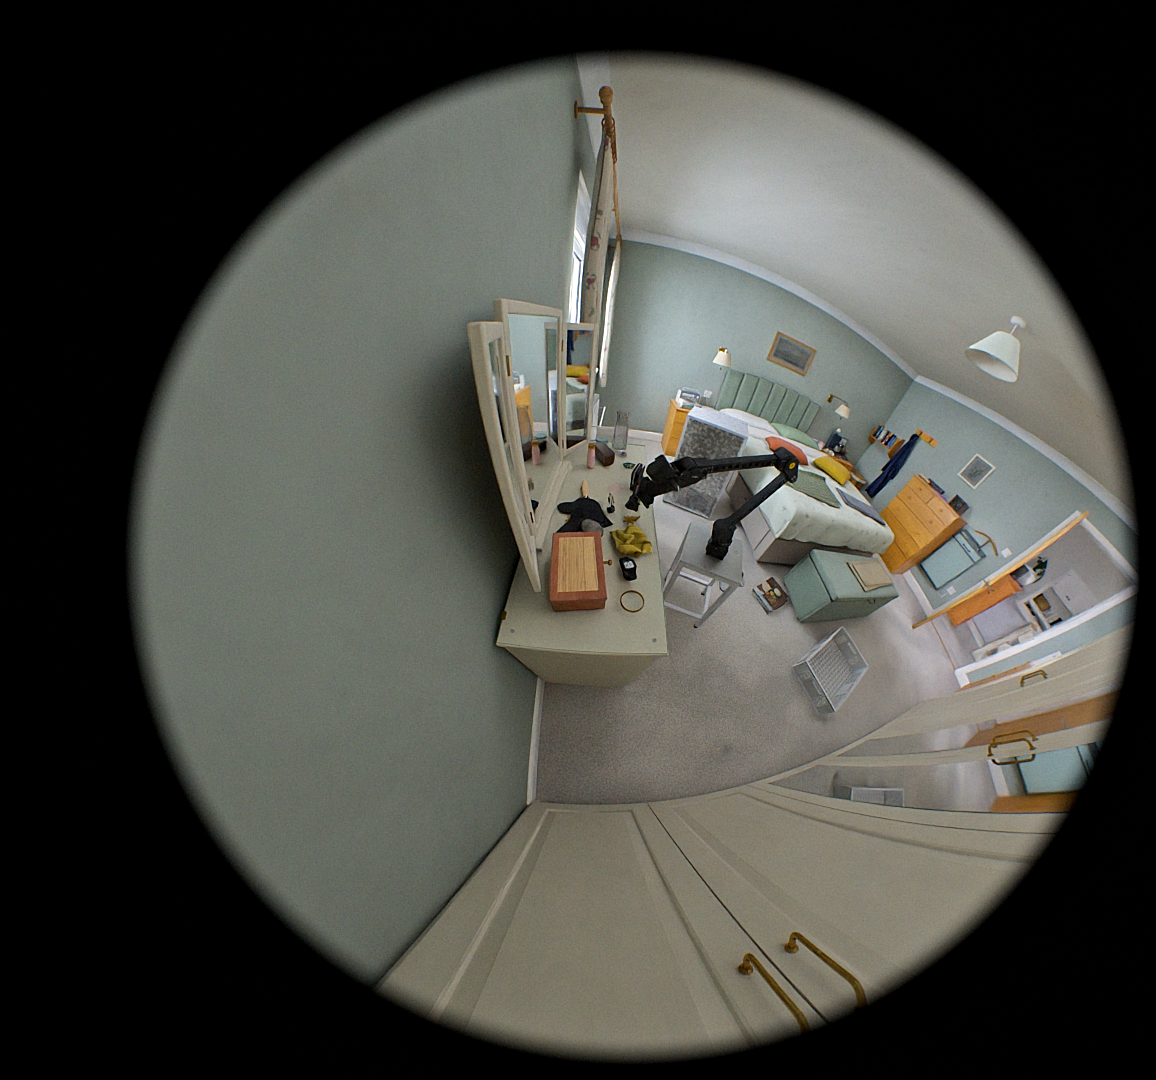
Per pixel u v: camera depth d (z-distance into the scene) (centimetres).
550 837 43.6
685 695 118.5
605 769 89.9
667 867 31.6
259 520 6.8
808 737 104.7
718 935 12.2
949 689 122.9
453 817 25.4
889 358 167.4
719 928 13.4
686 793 85.5
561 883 25.2
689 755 98.0
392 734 19.0
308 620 11.1
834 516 143.8
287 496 8.8
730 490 231.0
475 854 27.0
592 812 65.6
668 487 71.4
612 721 105.5
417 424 23.3
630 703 112.6
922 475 177.7
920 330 82.9
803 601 152.4
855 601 131.5
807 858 24.1
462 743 35.2
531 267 36.2
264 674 6.3
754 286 146.8
